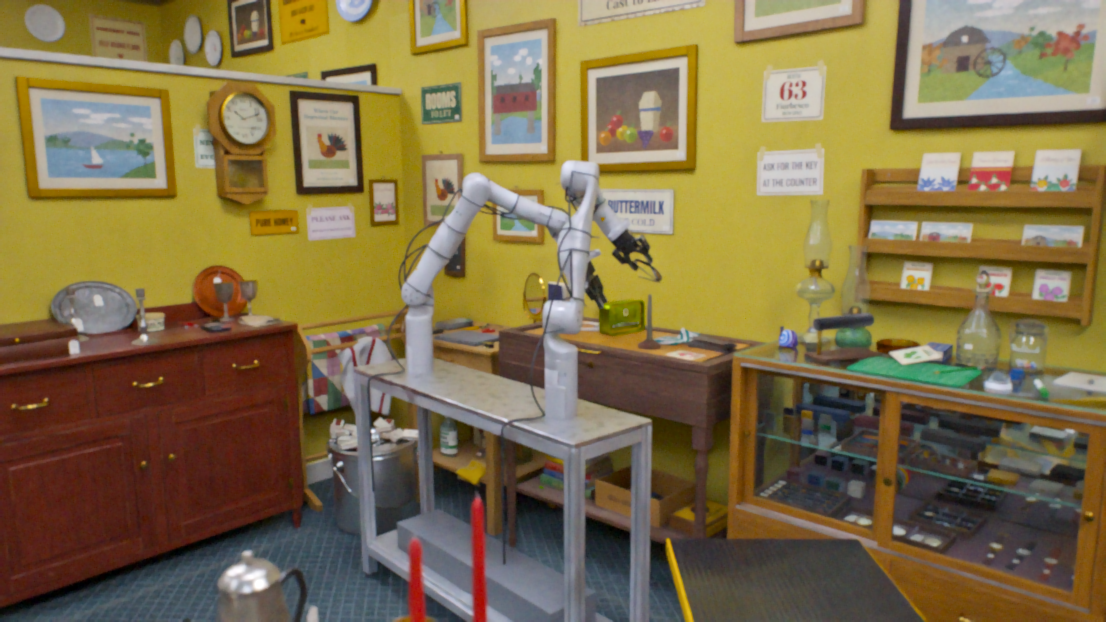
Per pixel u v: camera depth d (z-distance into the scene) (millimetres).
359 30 4250
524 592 2401
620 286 3291
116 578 3016
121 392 2832
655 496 3029
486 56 3628
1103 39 2101
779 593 1639
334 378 3853
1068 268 2226
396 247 4186
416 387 2598
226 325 3256
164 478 2978
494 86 3618
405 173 4144
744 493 2514
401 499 3381
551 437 2095
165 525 3002
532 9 3419
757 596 1627
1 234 2882
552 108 3386
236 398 3156
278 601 1086
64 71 2974
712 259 2982
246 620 1054
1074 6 2134
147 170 3219
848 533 2299
